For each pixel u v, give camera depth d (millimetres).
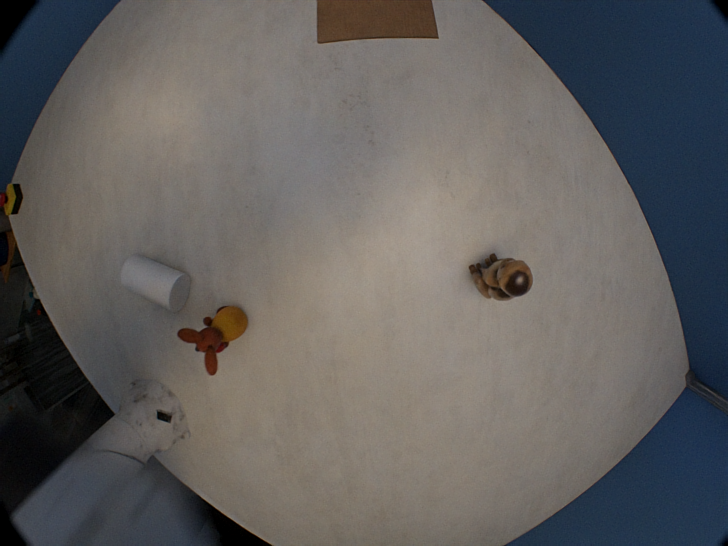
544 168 473
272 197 483
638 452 576
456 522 625
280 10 415
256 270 505
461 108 456
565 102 448
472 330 525
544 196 483
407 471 584
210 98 447
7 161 383
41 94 370
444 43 433
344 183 480
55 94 409
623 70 291
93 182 467
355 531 628
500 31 424
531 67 437
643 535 356
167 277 448
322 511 612
